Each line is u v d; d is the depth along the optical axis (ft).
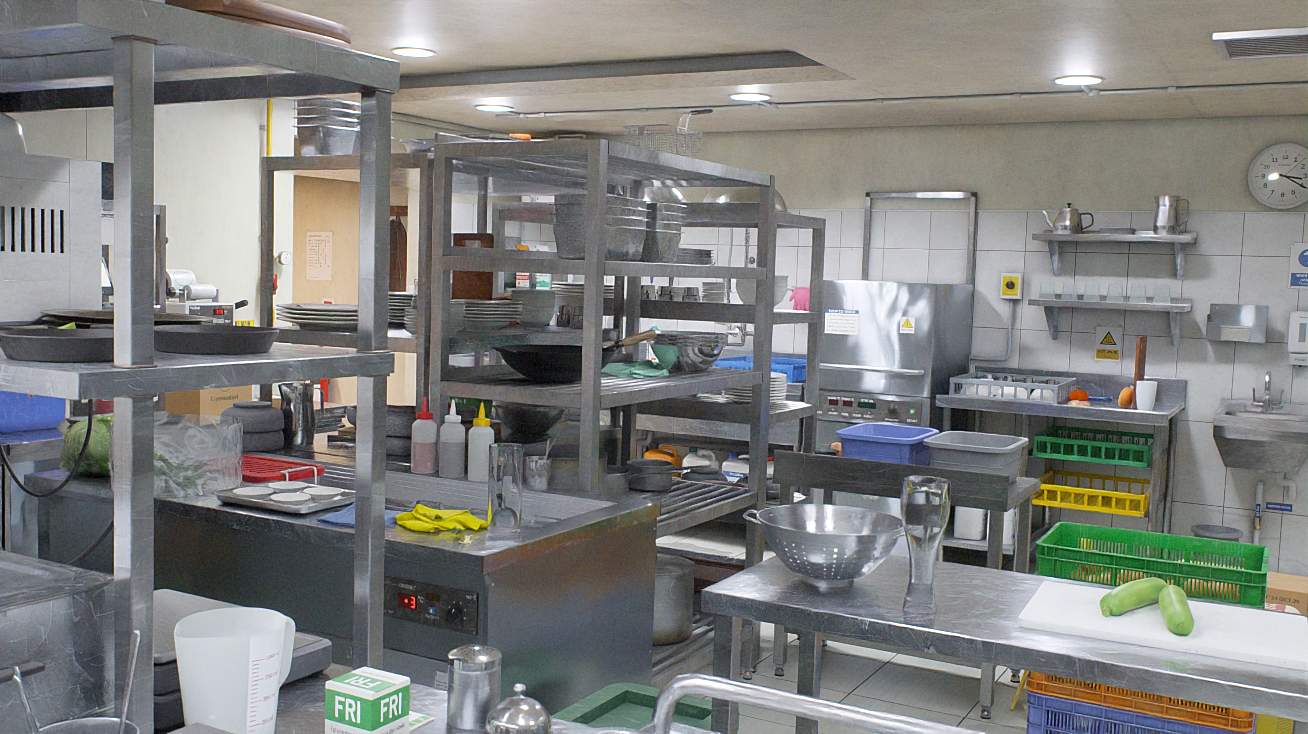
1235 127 18.765
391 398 23.937
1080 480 20.159
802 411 15.159
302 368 4.946
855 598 7.327
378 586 5.452
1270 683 5.999
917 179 21.240
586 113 20.602
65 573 4.454
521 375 12.479
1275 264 18.590
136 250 4.235
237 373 4.652
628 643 9.958
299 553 9.067
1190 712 10.957
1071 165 19.974
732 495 13.786
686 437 23.735
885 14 12.309
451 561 8.227
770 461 20.856
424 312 11.590
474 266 11.231
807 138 22.195
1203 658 6.367
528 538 8.650
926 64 15.090
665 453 21.839
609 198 11.087
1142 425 19.643
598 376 10.726
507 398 11.126
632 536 9.899
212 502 9.542
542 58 18.464
